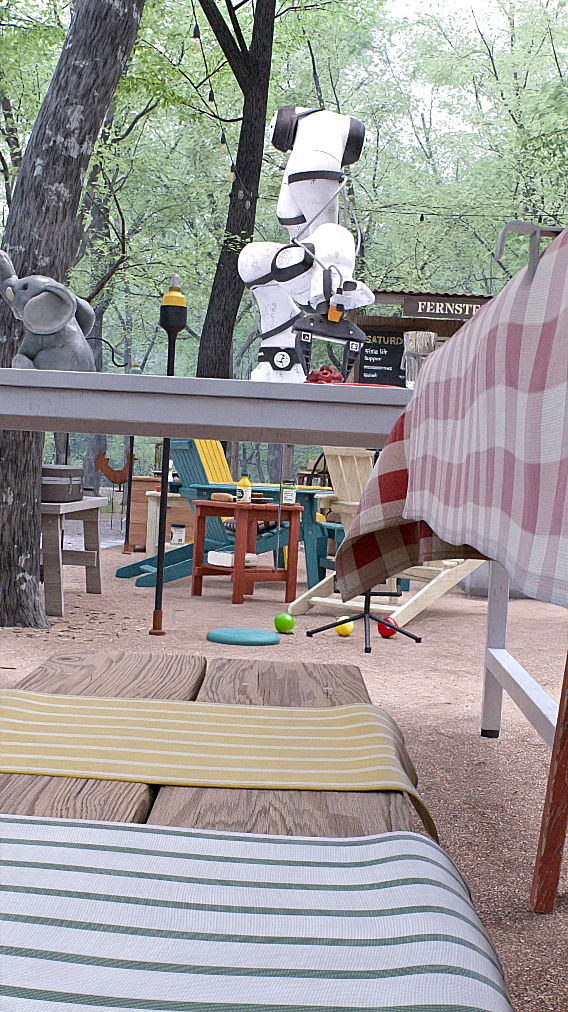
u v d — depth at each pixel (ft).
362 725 3.068
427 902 1.819
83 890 1.826
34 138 15.836
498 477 2.087
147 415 6.633
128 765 2.589
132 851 2.021
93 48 15.823
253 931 1.701
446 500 2.969
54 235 15.727
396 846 2.076
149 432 10.702
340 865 2.006
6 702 3.110
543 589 1.615
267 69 39.270
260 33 39.315
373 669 14.027
